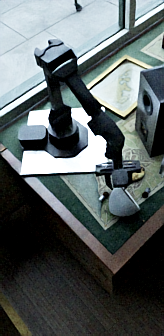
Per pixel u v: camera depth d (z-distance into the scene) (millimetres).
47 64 845
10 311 1479
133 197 1081
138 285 1493
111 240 1000
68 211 1077
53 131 1175
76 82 871
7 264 1615
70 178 1153
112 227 1025
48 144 1234
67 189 1127
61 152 1204
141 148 1202
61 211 1080
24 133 1221
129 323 1403
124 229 1017
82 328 1409
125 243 992
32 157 1215
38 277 1561
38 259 1613
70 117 1161
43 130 1221
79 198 1100
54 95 1033
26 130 1229
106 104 1333
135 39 1613
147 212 1044
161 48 1545
